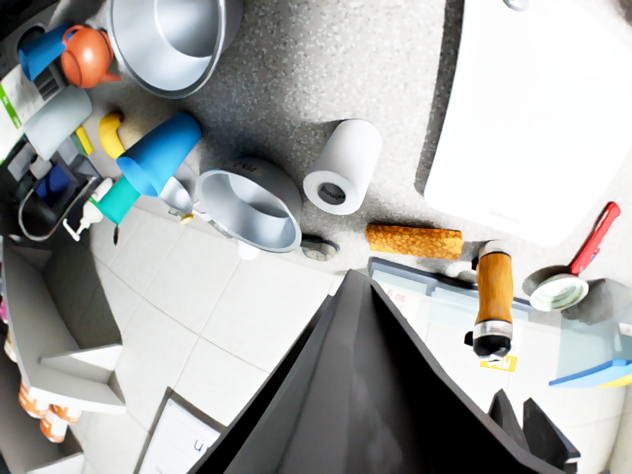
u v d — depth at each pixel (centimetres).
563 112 8.4
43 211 82.0
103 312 45.3
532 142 11.6
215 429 30.9
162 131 21.9
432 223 25.4
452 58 11.6
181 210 40.2
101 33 13.3
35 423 18.6
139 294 47.9
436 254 27.1
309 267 47.4
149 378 36.7
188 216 47.2
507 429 7.9
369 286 6.6
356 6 11.1
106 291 48.8
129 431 29.4
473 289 30.4
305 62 16.2
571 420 19.3
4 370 20.0
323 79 17.0
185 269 50.6
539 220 15.9
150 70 16.3
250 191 33.5
